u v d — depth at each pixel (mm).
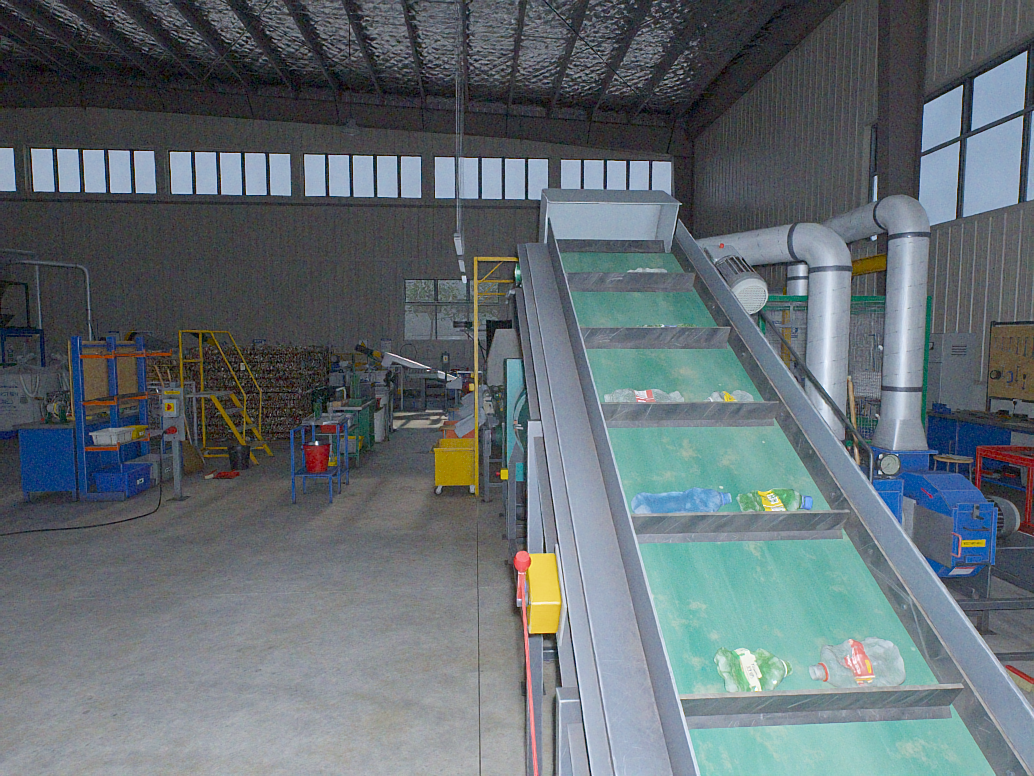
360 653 3439
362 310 18540
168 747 2646
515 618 3872
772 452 1628
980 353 8064
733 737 1042
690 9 12600
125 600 4147
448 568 4725
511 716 2861
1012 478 6975
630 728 1018
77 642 3570
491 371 12332
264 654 3430
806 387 3260
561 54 14820
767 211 13916
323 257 18324
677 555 1344
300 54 15464
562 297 2151
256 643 3555
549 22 13344
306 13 13507
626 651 1127
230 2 12700
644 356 1978
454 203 18487
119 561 4883
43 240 17771
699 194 18102
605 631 1158
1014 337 7351
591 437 1604
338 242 18341
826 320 3144
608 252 2633
